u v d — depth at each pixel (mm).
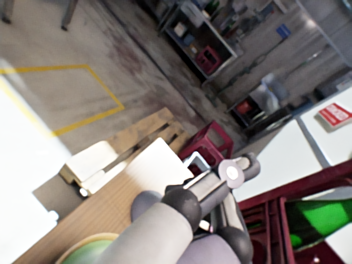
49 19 1693
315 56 3210
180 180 471
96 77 1681
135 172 389
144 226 60
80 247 202
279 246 281
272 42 3384
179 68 3341
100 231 283
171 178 453
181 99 2655
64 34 1717
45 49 1460
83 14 2144
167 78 2736
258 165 94
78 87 1471
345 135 901
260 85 3210
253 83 3774
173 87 2701
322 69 3238
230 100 4095
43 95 1226
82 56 1715
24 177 910
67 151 1125
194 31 3859
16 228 792
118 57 2135
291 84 3511
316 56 3204
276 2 3113
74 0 1577
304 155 999
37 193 909
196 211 69
